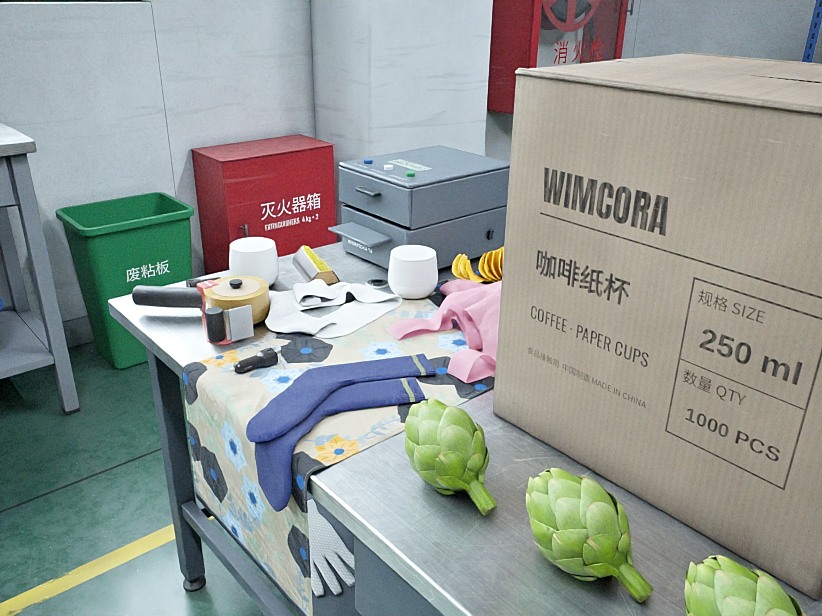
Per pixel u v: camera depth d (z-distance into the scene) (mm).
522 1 3140
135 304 1229
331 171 2710
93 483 1850
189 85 2494
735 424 697
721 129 631
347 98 2665
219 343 1134
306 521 867
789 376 643
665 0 3718
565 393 855
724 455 715
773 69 815
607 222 746
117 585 1545
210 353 1109
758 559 716
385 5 2480
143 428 2076
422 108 2736
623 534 672
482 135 2995
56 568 1586
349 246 1502
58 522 1718
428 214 1360
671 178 679
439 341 1154
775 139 599
